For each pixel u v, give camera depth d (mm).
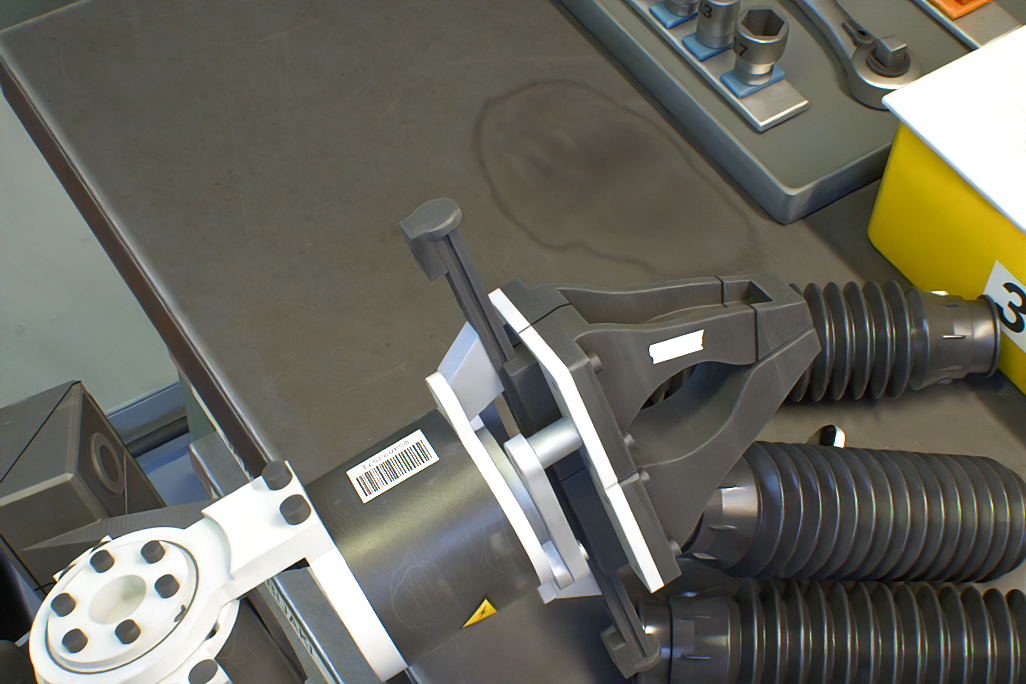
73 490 492
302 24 828
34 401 522
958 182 683
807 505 583
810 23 838
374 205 760
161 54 812
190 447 924
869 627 593
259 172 769
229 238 746
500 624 639
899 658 592
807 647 593
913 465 621
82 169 766
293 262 739
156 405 1245
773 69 801
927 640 597
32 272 1292
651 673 600
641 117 799
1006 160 676
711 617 597
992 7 839
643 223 760
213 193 761
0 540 499
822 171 779
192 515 490
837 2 848
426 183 769
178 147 776
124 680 420
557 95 806
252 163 772
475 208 762
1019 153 678
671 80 785
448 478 446
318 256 742
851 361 676
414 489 446
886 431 699
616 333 446
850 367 676
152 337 1260
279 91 800
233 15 829
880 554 599
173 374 1241
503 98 803
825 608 596
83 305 1276
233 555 436
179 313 720
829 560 596
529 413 451
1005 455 694
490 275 739
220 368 704
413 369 708
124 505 520
